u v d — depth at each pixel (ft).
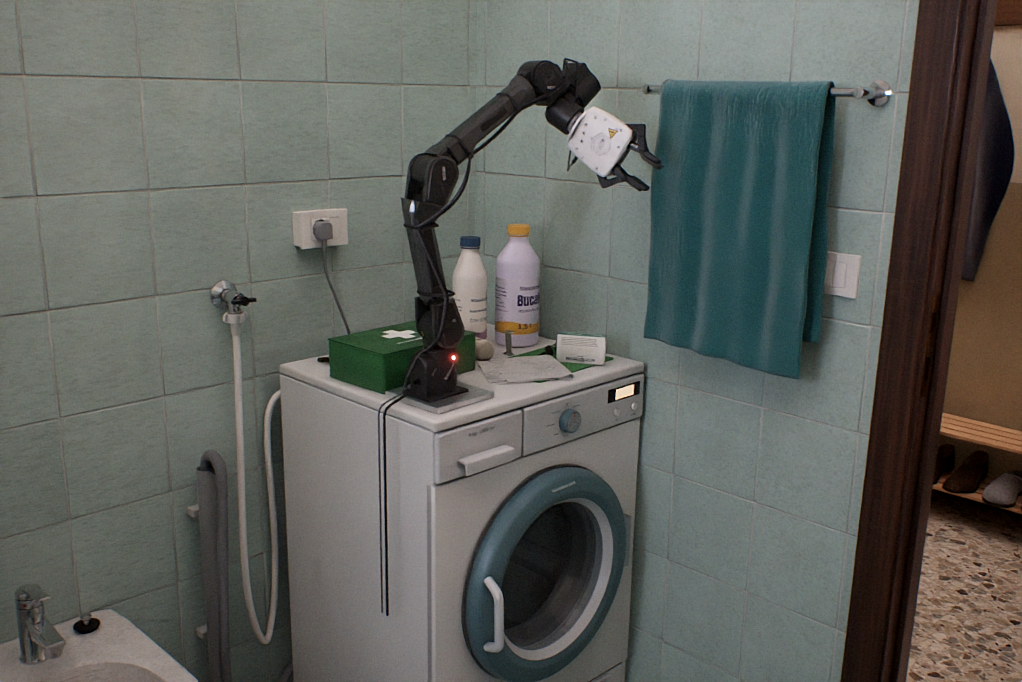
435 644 6.006
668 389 6.929
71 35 5.560
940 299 5.616
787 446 6.322
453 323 5.856
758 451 6.492
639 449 7.211
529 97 5.847
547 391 6.282
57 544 6.069
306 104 6.724
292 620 7.218
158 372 6.329
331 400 6.356
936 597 9.450
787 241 5.732
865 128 5.612
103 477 6.199
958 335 11.528
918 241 5.468
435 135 7.582
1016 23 10.490
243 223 6.557
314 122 6.796
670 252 6.337
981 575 9.906
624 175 5.943
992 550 10.464
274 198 6.688
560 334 6.913
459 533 5.967
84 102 5.681
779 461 6.383
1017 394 11.167
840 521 6.142
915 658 8.408
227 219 6.468
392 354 6.091
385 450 5.814
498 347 7.297
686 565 7.078
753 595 6.714
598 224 7.130
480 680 6.375
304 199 6.857
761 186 5.799
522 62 7.392
